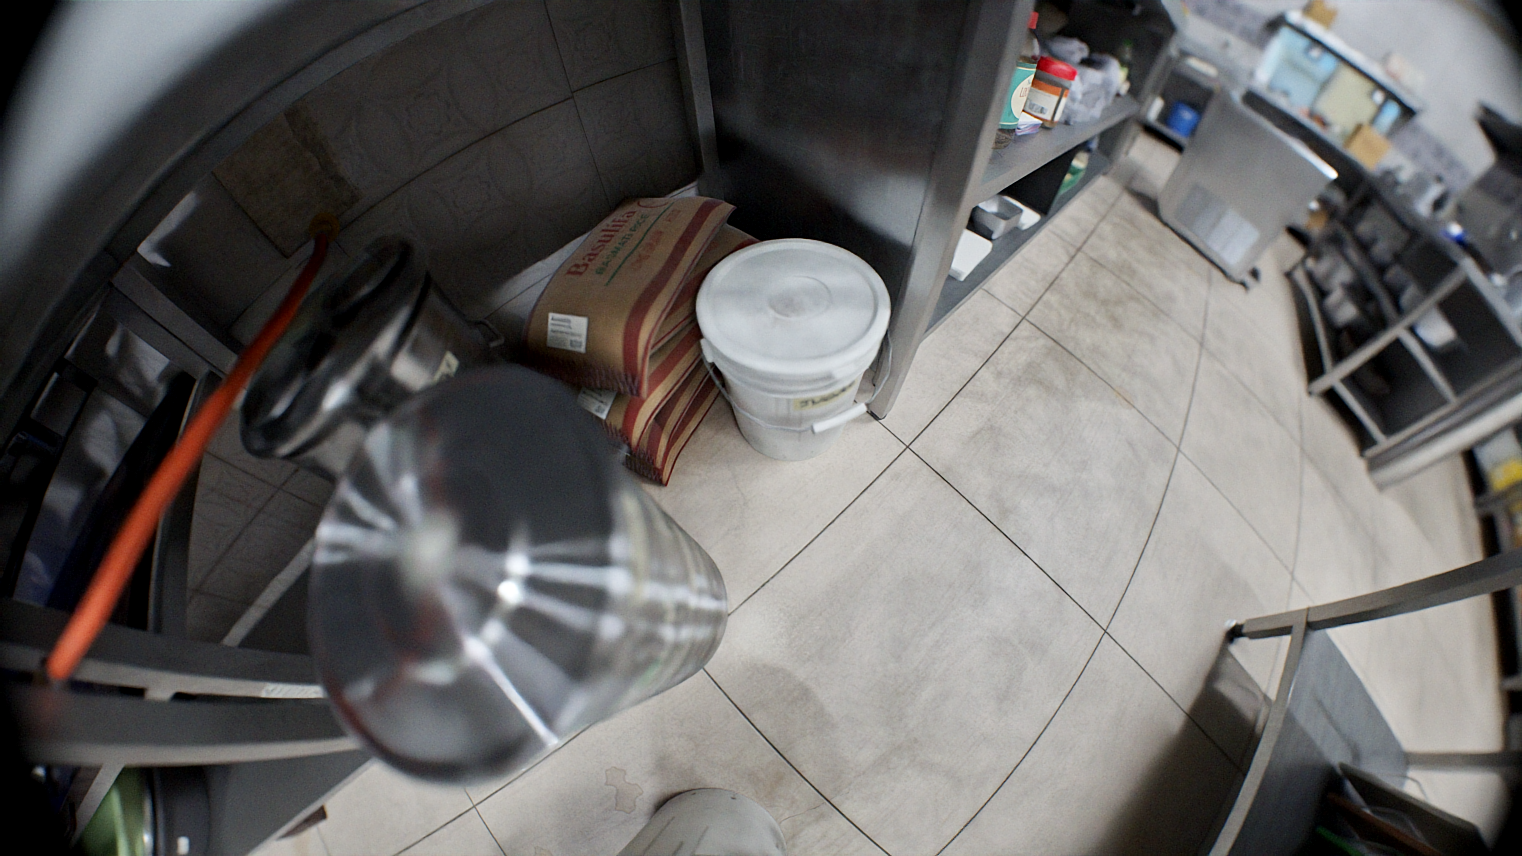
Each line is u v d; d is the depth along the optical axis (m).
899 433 0.841
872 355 0.590
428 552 0.213
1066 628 0.612
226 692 0.129
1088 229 1.286
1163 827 0.358
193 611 0.317
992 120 0.306
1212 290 1.144
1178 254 1.259
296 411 0.234
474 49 0.339
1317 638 0.322
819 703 0.584
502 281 0.632
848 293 0.582
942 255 0.459
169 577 0.116
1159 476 0.754
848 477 0.794
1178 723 0.467
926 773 0.507
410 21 0.243
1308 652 0.316
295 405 0.238
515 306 0.686
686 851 0.300
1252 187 0.893
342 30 0.112
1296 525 0.627
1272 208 0.855
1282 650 0.475
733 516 0.760
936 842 0.438
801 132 0.570
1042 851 0.396
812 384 0.539
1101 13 1.051
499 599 0.199
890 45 0.361
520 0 0.328
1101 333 0.990
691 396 0.758
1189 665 0.524
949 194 0.394
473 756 0.151
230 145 0.162
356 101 0.270
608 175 0.679
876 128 0.468
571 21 0.419
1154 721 0.483
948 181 0.383
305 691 0.216
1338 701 0.243
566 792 0.486
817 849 0.447
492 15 0.320
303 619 0.496
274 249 0.301
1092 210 1.375
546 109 0.480
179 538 0.143
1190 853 0.304
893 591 0.678
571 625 0.198
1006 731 0.530
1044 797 0.452
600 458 0.245
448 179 0.443
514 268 0.634
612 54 0.505
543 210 0.602
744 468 0.810
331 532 0.216
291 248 0.311
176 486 0.088
